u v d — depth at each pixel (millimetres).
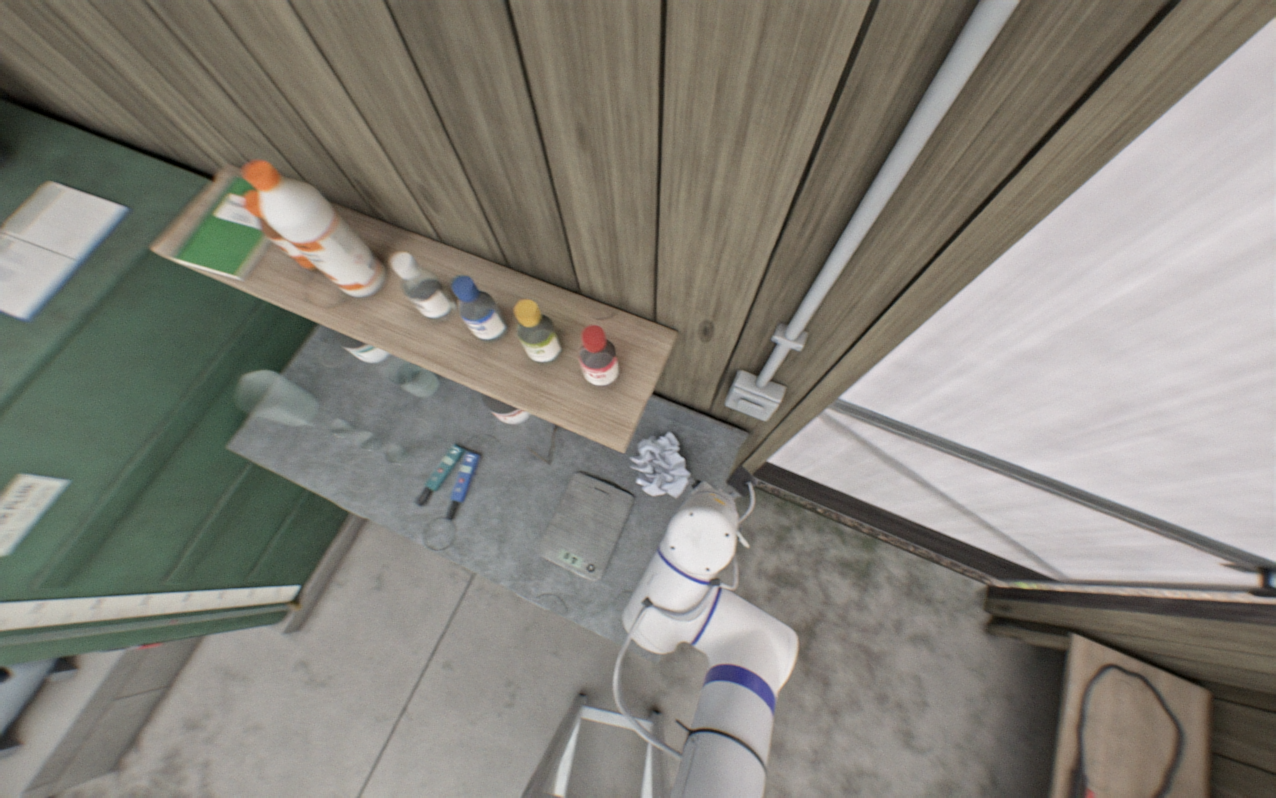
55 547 997
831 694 1706
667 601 675
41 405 890
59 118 1146
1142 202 447
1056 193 352
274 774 1673
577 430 738
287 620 1752
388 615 1841
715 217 522
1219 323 522
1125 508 945
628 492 1130
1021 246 538
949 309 669
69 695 1509
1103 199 458
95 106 982
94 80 872
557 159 544
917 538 1731
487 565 1083
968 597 1802
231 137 846
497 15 412
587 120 475
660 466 1144
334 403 1232
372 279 812
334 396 1239
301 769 1675
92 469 1005
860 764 1632
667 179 501
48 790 1495
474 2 410
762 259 551
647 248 625
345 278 778
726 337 749
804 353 695
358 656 1794
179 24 613
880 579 1833
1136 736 1306
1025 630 1588
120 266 931
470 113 536
